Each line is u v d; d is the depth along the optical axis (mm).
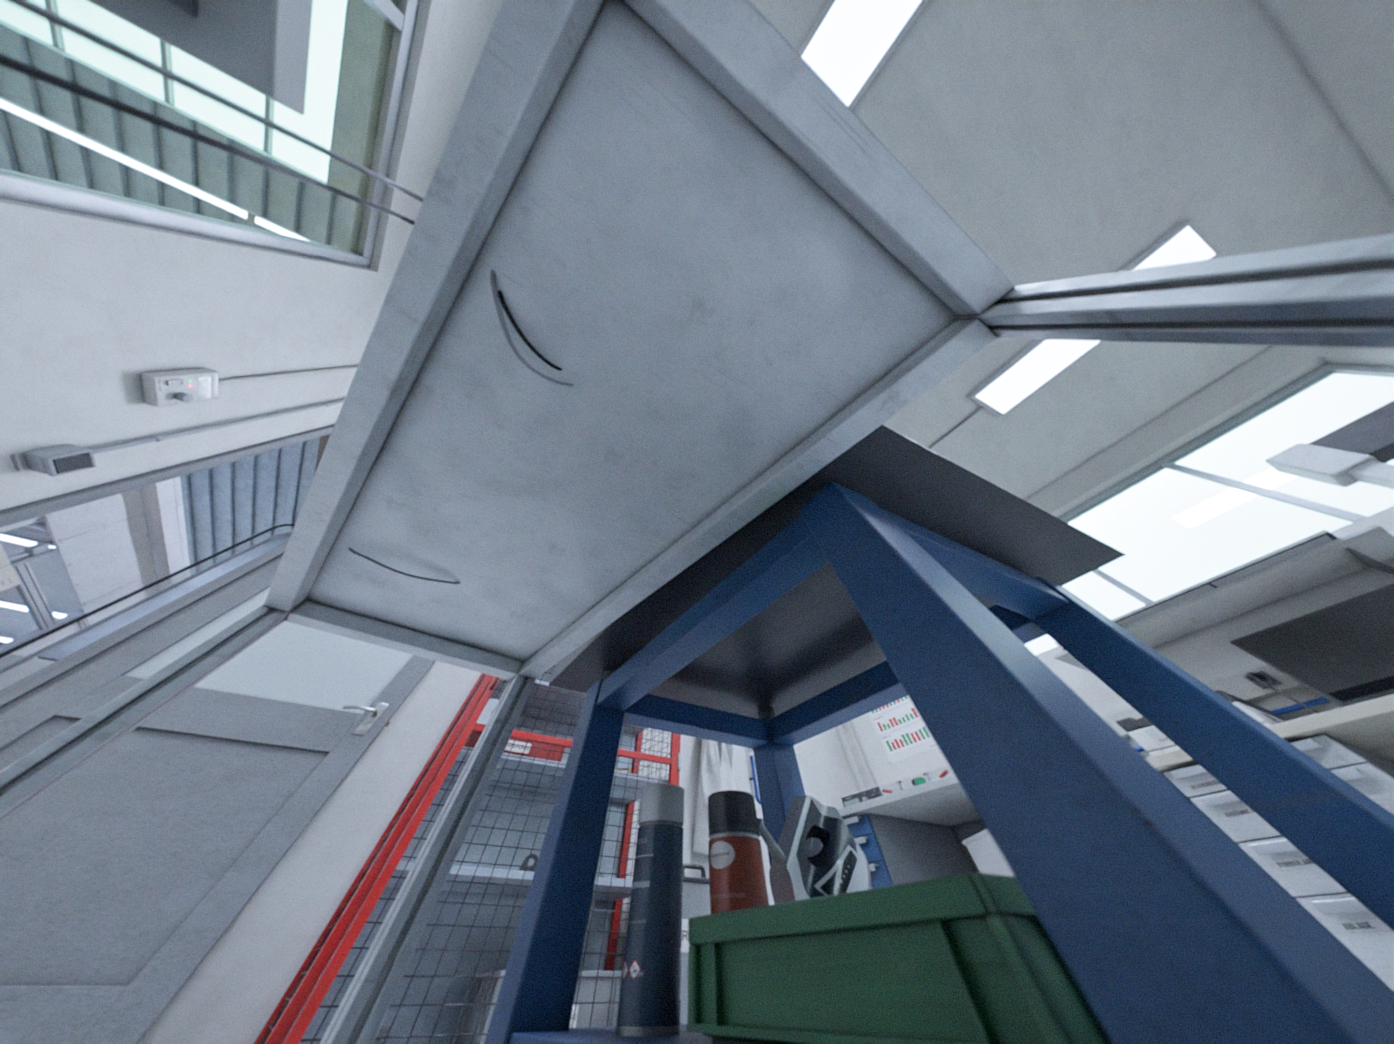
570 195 333
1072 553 645
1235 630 1698
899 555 340
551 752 1669
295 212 3411
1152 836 152
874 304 387
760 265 366
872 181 301
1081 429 2485
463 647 758
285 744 1423
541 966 457
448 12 1116
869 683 766
